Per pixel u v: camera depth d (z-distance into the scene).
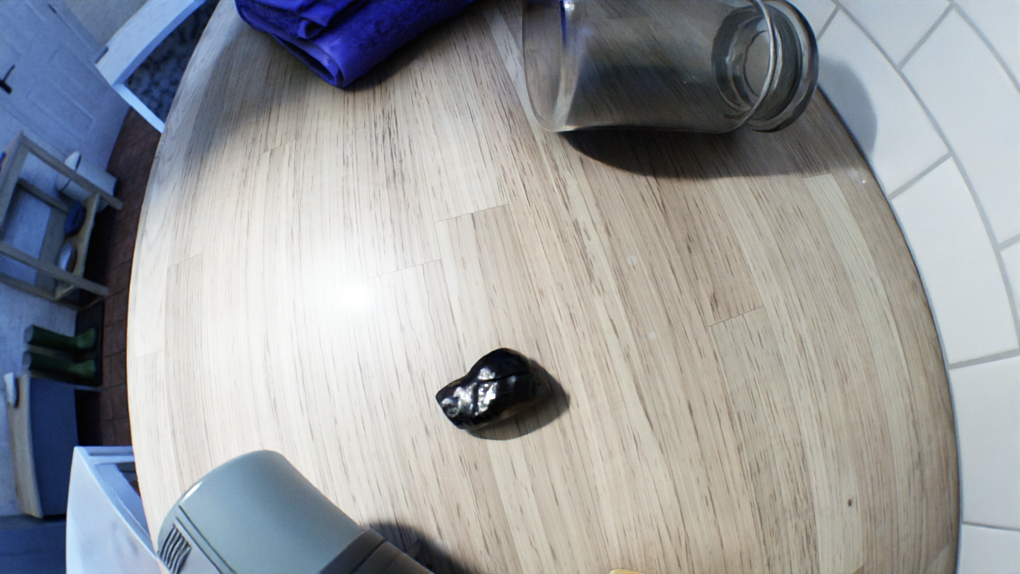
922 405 0.154
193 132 0.238
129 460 0.313
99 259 1.245
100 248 1.265
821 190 0.204
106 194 1.206
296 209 0.207
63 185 0.995
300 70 0.248
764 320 0.179
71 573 0.173
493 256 0.194
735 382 0.170
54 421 0.709
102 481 0.237
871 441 0.152
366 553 0.088
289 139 0.225
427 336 0.182
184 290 0.194
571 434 0.167
